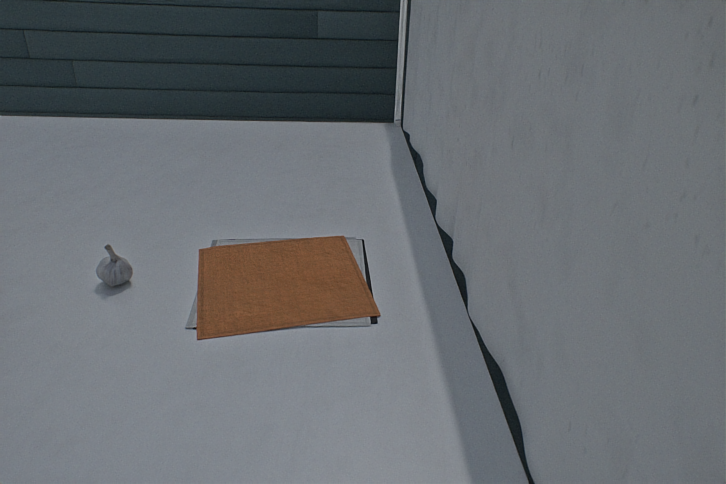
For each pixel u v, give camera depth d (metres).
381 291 0.969
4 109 2.737
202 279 0.980
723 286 0.348
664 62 0.398
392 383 0.768
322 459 0.653
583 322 0.518
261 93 2.755
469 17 0.977
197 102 2.760
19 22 2.563
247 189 1.347
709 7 0.354
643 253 0.428
